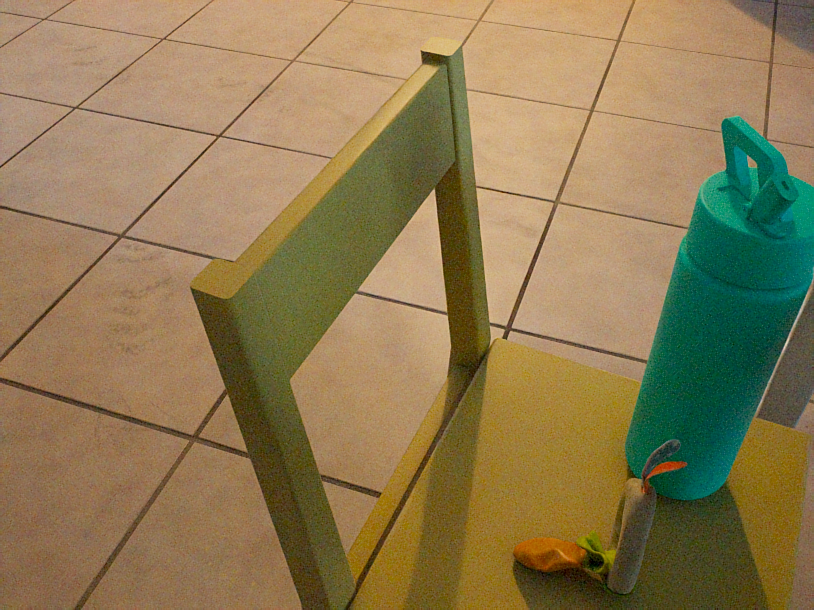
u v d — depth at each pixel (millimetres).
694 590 539
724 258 445
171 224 1291
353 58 1694
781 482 600
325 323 451
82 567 863
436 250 1239
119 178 1385
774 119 1507
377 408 1017
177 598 837
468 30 1785
